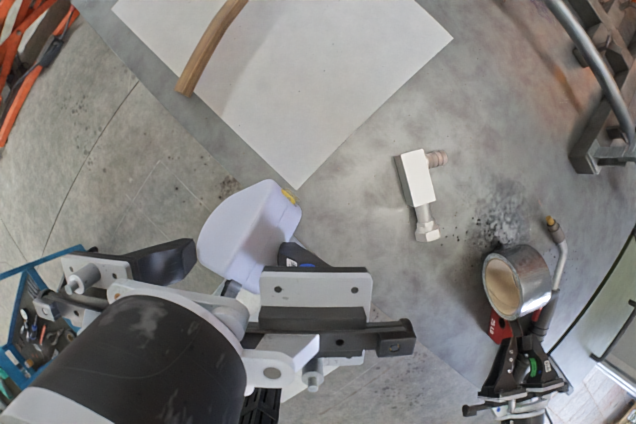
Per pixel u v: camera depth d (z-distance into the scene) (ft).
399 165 1.049
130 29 0.897
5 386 1.317
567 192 1.182
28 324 2.382
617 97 0.814
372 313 4.374
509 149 1.120
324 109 1.034
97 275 0.294
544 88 1.092
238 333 0.257
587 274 1.279
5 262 3.608
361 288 0.336
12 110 3.022
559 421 5.673
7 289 3.691
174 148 3.748
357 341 0.318
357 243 1.122
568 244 1.228
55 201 3.620
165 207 3.860
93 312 0.277
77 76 3.339
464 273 1.185
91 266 0.290
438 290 1.185
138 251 0.436
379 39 1.007
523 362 1.219
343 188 1.086
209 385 0.181
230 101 0.998
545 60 1.072
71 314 0.278
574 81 1.100
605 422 6.386
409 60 1.029
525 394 0.752
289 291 0.329
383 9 0.987
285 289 0.328
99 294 0.291
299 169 1.059
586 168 1.071
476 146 1.105
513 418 0.734
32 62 3.097
